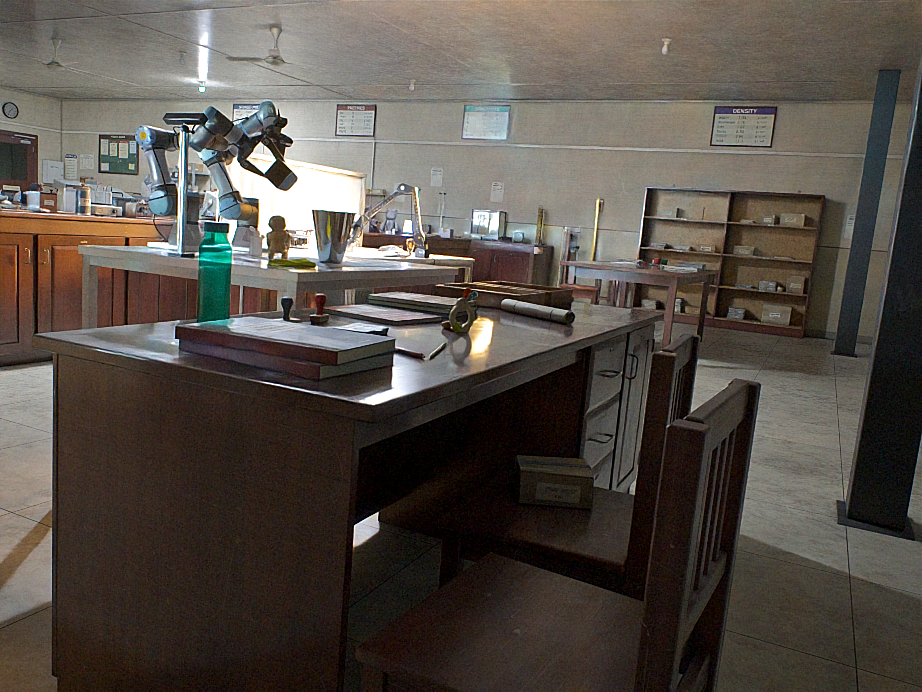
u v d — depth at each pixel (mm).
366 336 1362
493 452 2310
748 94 9446
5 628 1726
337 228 2692
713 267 10180
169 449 1267
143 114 14596
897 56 7172
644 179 10488
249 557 1209
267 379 1158
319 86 11504
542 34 7466
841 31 6543
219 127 2618
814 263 9642
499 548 1432
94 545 1377
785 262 9779
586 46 7783
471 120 11551
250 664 1231
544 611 1129
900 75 7872
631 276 6491
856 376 6689
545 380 2212
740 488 1059
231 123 2639
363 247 7369
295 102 12982
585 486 1564
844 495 3242
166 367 1223
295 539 1163
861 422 2897
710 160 10079
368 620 1895
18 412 3426
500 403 2284
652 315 2778
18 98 14772
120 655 1374
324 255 2724
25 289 4280
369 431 1149
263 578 1200
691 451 754
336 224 2685
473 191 11658
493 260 10753
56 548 1429
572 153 10906
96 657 1405
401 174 12193
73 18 8446
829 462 3753
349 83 11037
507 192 11410
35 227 4296
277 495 1171
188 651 1293
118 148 14967
